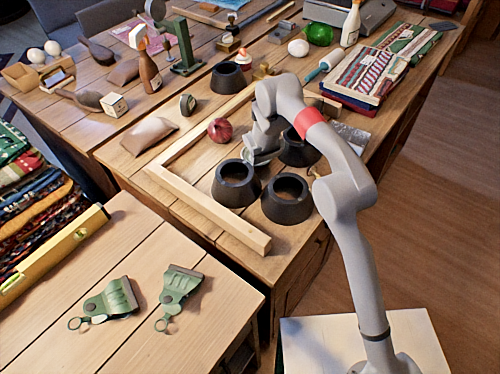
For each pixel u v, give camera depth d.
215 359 0.570
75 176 1.613
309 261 1.102
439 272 1.536
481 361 1.297
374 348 0.497
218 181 0.798
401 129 1.520
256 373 1.297
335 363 0.648
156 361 0.572
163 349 0.584
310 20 1.480
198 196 0.790
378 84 1.014
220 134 0.930
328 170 0.894
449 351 1.323
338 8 1.329
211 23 1.504
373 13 1.366
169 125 1.000
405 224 1.710
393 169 1.957
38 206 1.141
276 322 1.129
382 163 1.570
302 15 1.516
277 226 0.786
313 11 1.418
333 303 1.463
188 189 0.805
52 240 0.677
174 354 0.578
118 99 1.071
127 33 1.484
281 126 0.624
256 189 0.830
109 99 1.073
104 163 0.960
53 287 0.666
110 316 0.614
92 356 0.580
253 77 1.143
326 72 1.196
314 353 0.661
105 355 0.581
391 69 1.065
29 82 1.215
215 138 0.940
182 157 0.946
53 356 0.583
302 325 0.696
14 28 3.384
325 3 1.351
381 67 1.075
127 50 1.404
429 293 1.475
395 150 1.921
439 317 1.407
